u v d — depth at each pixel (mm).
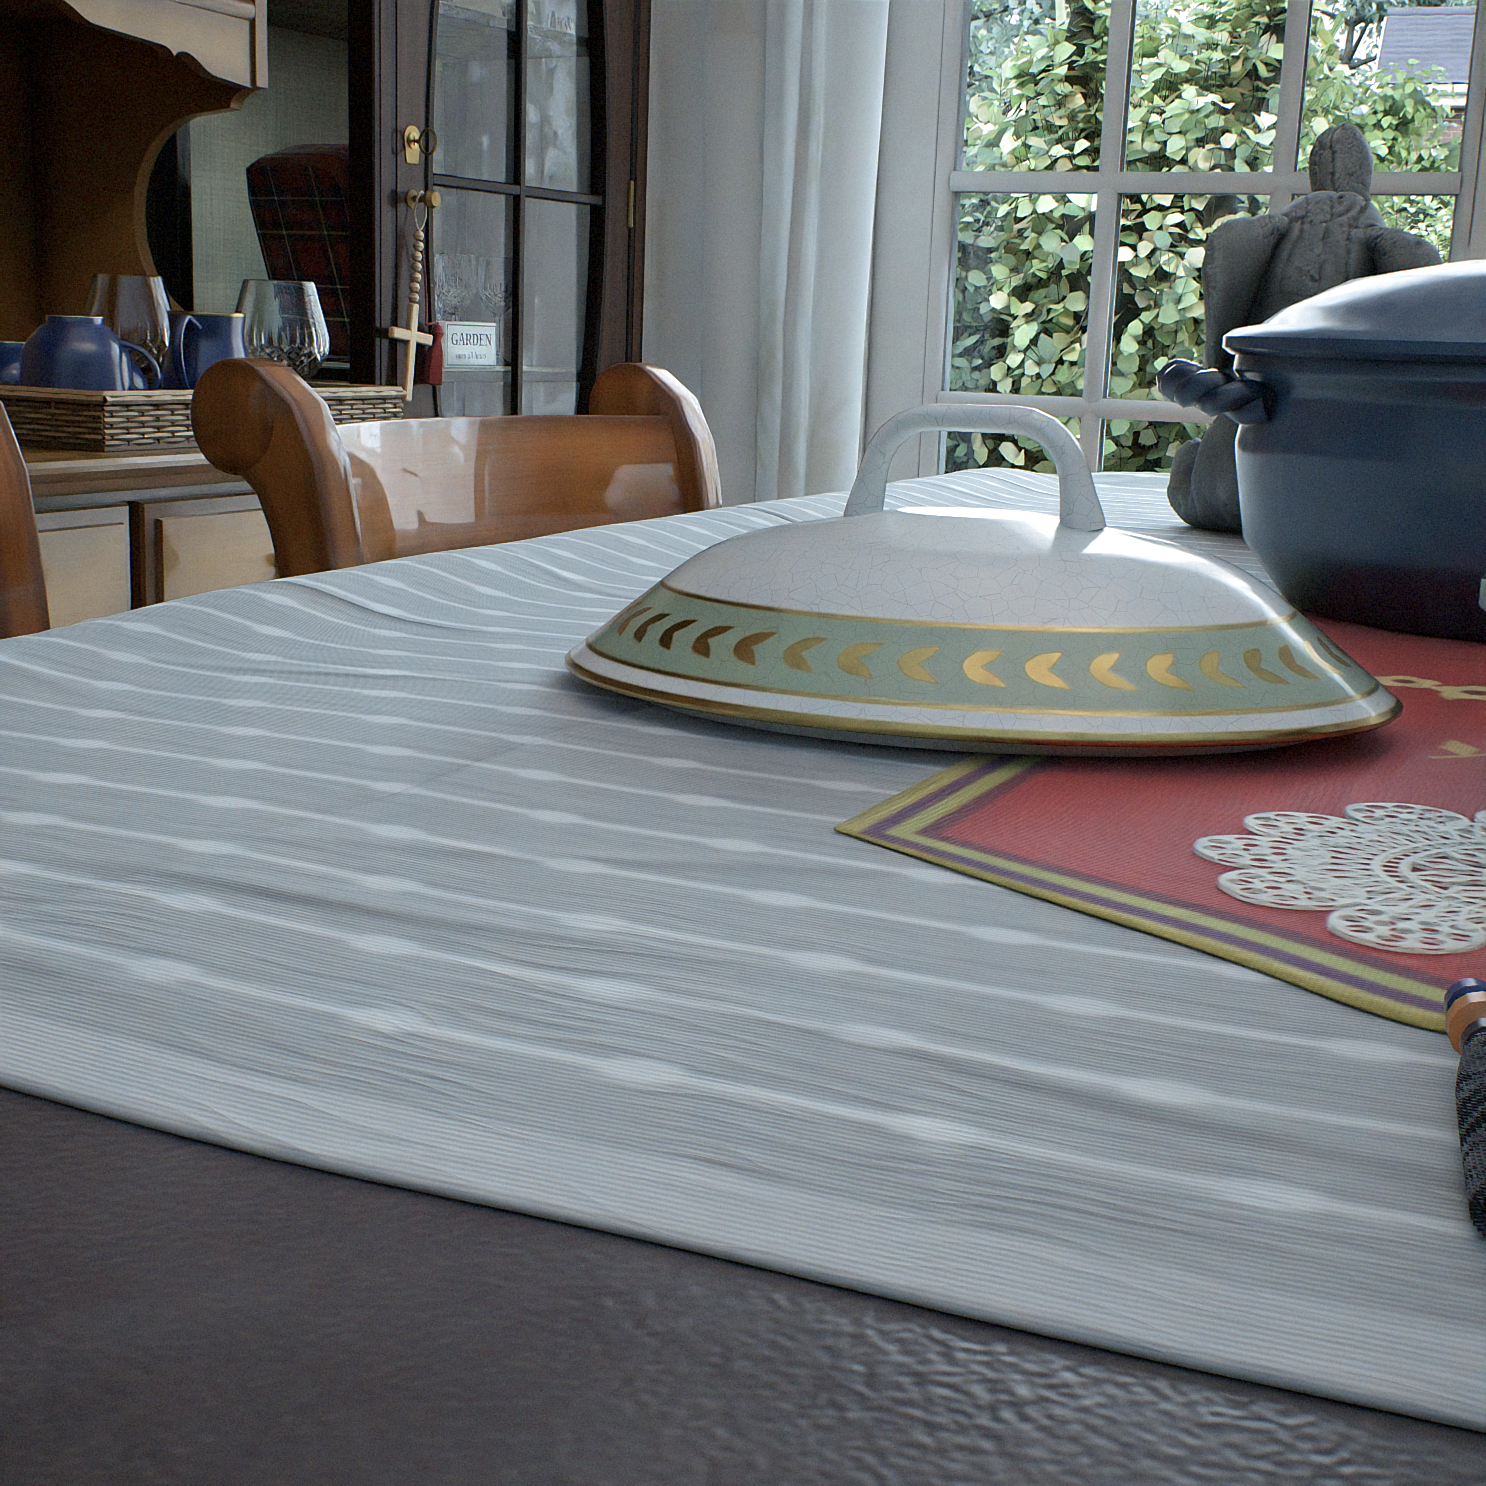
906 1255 271
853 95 2445
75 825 480
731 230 2535
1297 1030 368
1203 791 559
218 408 1065
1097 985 389
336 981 374
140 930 400
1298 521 904
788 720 596
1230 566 646
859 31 2431
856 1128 314
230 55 1910
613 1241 275
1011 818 518
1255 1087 339
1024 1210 286
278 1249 269
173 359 1692
